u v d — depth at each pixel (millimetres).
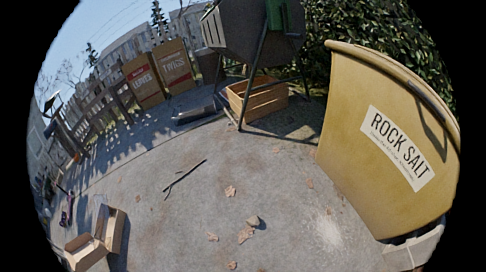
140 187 721
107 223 516
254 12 478
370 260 247
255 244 459
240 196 620
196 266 404
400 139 184
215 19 506
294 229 473
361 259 276
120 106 1151
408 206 153
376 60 163
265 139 843
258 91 1171
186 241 488
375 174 305
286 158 724
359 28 411
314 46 799
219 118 1074
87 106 1123
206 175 728
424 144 100
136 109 1762
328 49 776
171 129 1098
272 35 608
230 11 442
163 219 567
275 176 663
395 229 194
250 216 547
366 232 353
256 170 704
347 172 451
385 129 229
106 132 1554
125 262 355
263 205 573
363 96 267
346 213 453
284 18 442
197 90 1606
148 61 1169
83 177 892
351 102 320
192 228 532
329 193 542
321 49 839
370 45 423
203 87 1638
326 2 421
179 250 456
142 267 362
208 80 1621
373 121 264
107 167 922
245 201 599
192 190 674
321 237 419
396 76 130
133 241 463
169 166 811
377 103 229
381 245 266
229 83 1570
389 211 241
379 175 287
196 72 2338
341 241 376
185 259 426
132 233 498
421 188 108
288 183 624
